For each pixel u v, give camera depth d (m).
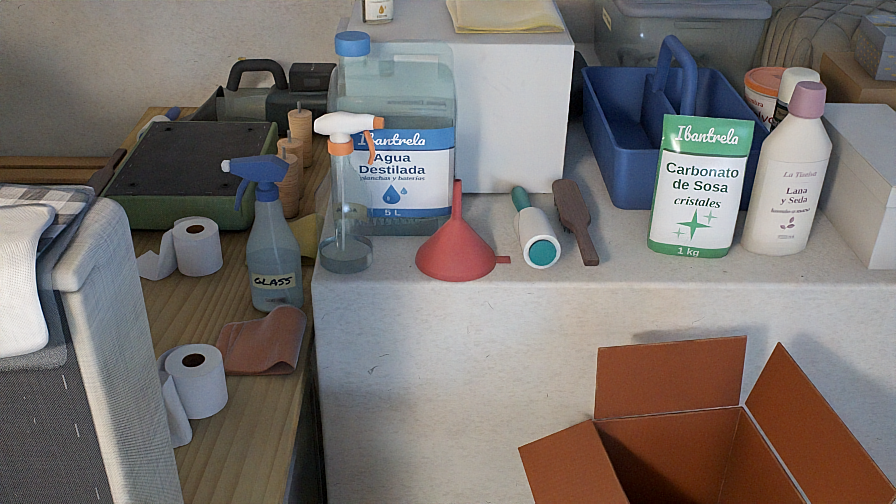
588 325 1.246
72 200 0.598
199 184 1.634
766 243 1.270
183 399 1.196
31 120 2.205
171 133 1.831
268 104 1.986
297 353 1.317
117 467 0.612
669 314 1.239
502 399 1.314
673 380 1.087
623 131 1.655
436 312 1.230
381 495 1.414
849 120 1.376
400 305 1.223
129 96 2.177
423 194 1.263
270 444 1.174
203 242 1.493
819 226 1.361
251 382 1.282
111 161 1.827
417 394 1.306
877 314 1.245
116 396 0.600
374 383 1.294
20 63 2.129
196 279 1.514
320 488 1.767
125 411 0.618
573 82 1.698
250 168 1.312
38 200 0.598
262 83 2.165
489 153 1.388
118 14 2.071
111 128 2.220
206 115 2.009
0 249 0.524
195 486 1.107
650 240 1.278
